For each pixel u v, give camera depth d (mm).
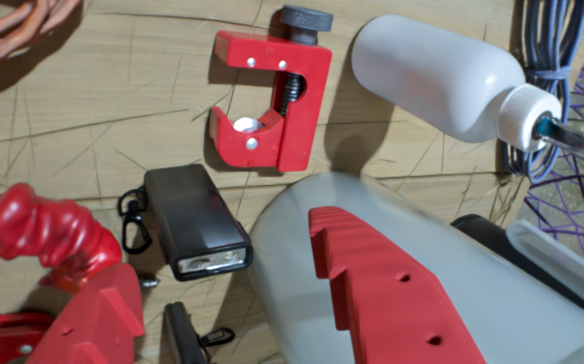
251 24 161
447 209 299
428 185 273
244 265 146
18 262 164
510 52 243
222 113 164
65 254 149
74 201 154
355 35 188
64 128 146
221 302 239
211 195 163
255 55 151
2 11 117
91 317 51
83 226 151
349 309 53
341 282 56
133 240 187
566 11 230
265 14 162
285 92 174
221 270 142
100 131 154
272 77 180
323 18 154
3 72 126
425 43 154
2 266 161
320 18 153
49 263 149
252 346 275
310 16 152
